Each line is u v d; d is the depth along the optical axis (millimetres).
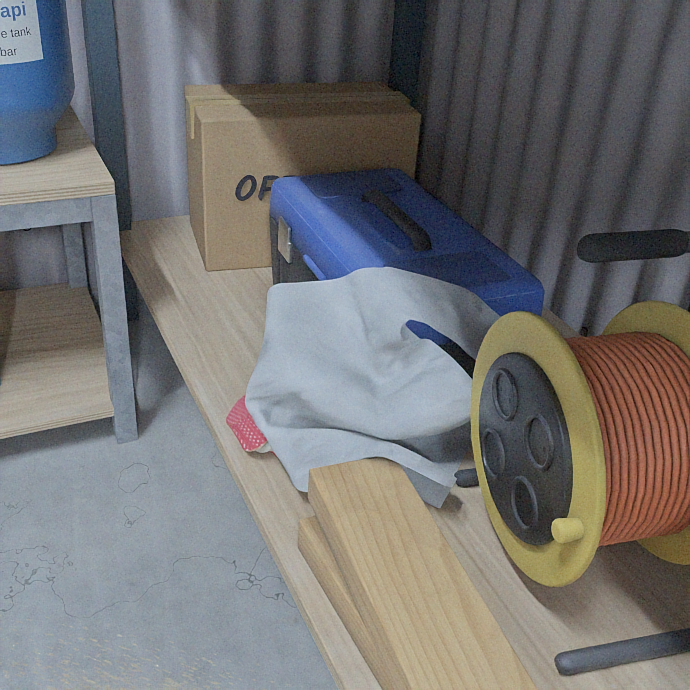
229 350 1108
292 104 1258
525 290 927
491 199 1373
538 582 722
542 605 770
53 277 1483
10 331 1327
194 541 1053
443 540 728
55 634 923
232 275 1291
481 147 1387
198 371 1062
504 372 725
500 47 1299
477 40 1356
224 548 1046
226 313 1191
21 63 948
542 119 1226
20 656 896
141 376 1355
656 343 713
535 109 1228
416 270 937
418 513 755
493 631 648
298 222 1080
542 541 693
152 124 1433
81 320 1368
